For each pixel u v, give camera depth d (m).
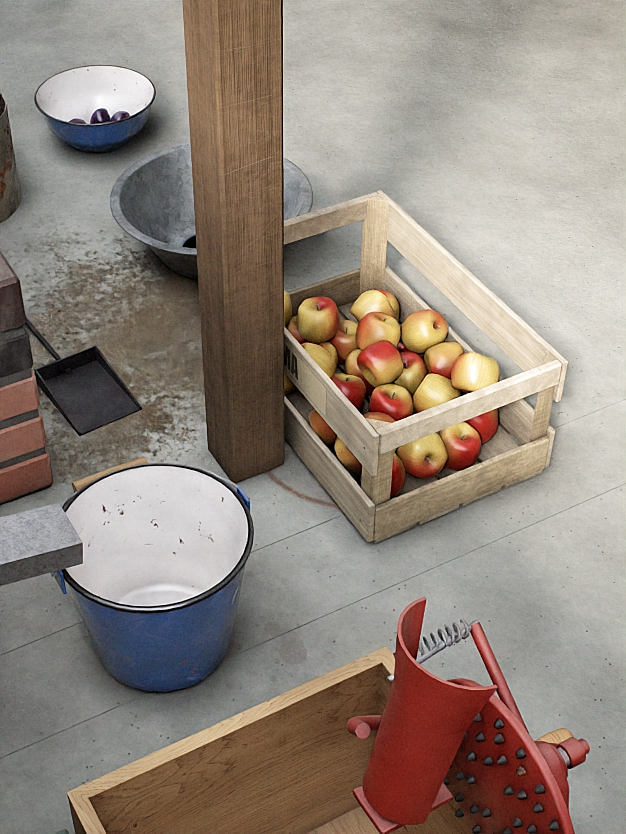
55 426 2.099
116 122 2.590
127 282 2.377
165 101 2.849
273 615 1.825
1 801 1.611
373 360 2.048
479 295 2.023
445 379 2.065
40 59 2.980
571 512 1.973
